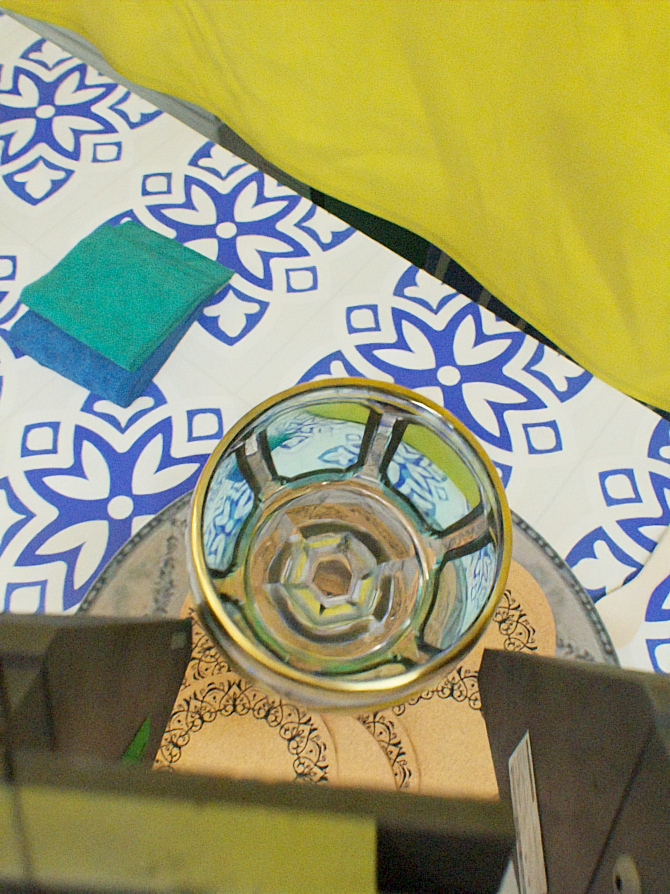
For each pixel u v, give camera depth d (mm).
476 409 477
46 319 484
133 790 65
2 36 644
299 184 842
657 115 331
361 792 67
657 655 406
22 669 82
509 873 335
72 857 59
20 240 537
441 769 342
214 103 589
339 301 515
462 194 476
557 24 336
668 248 377
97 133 590
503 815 67
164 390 480
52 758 68
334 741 348
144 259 506
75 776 66
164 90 610
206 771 68
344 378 166
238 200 558
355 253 536
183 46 560
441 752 345
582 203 398
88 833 61
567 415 476
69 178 566
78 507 442
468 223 491
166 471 454
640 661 405
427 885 69
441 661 146
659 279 395
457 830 65
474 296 675
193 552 150
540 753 123
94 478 451
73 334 472
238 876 59
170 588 392
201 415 472
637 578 419
